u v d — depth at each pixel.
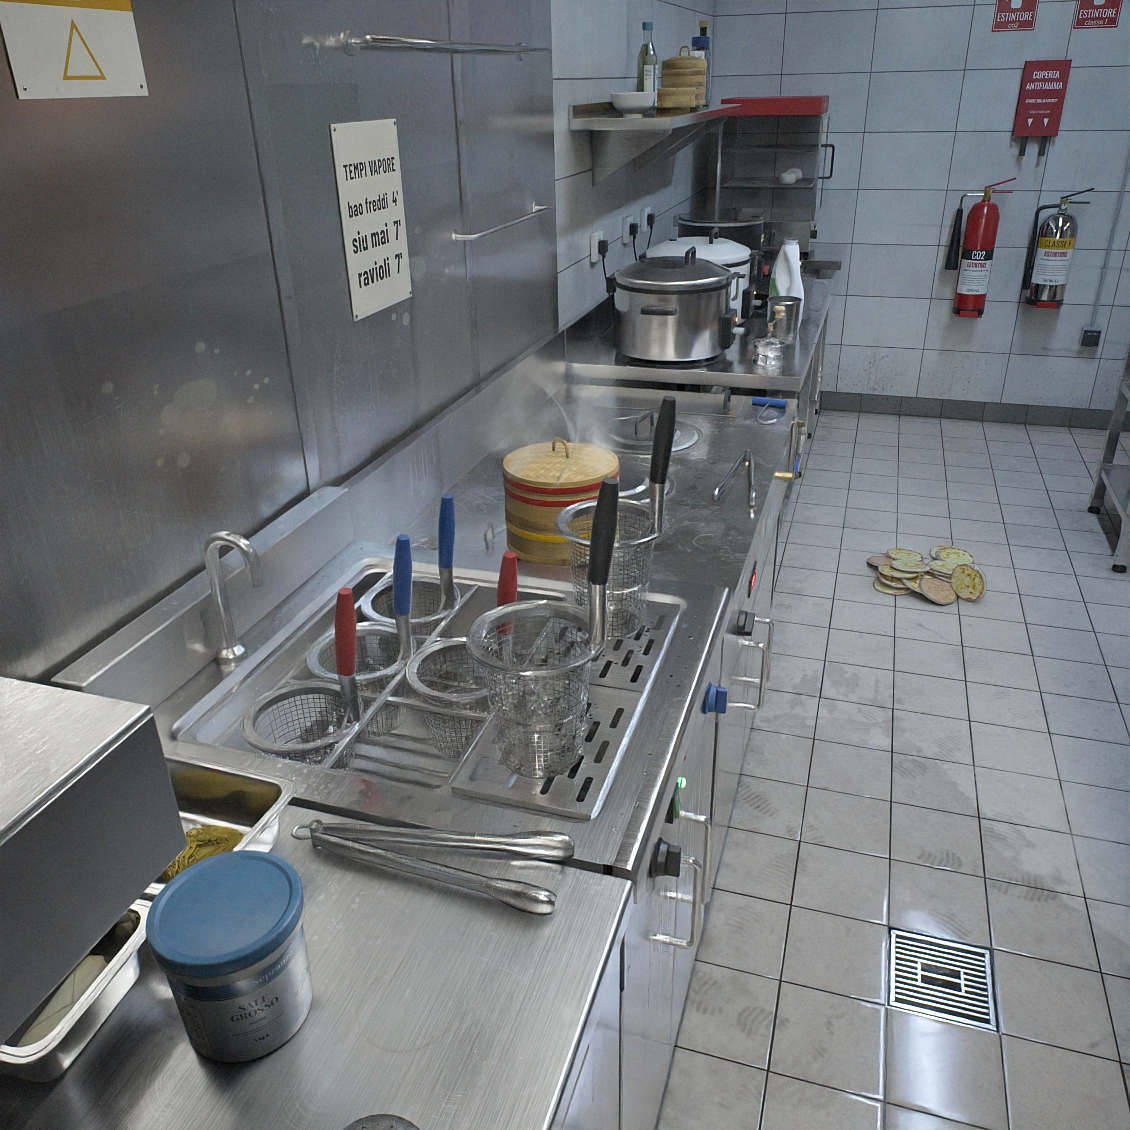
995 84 4.203
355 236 1.656
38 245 1.044
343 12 1.549
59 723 0.395
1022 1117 1.616
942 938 1.956
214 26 1.266
